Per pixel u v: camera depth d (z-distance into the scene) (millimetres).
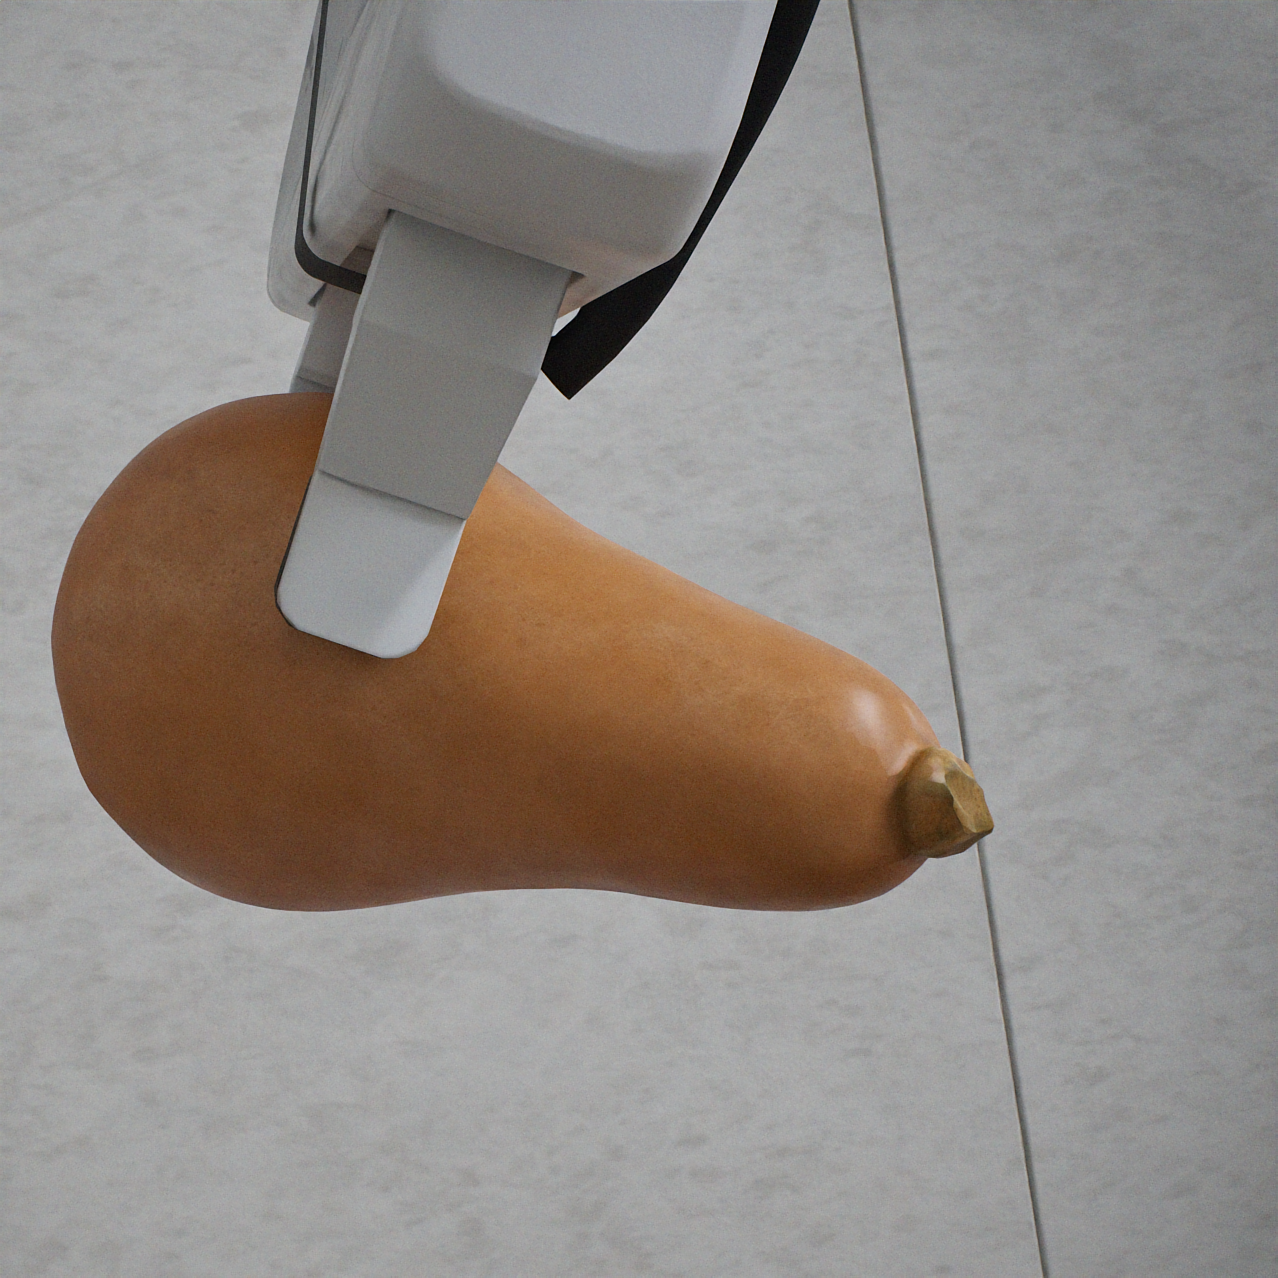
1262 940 721
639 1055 692
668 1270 688
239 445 413
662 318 714
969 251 729
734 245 719
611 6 331
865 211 726
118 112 698
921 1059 704
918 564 718
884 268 725
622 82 331
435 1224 680
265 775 407
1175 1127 712
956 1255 699
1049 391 729
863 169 727
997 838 713
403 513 382
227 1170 673
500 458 703
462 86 330
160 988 676
